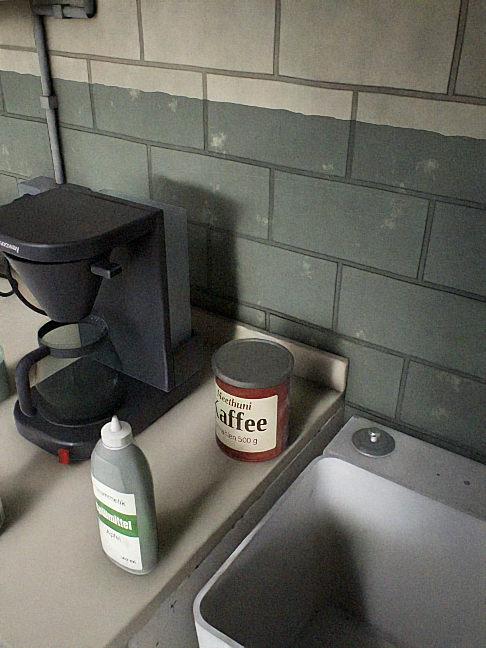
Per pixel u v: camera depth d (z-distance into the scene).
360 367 1.021
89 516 0.810
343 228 0.933
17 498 0.836
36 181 1.243
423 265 0.885
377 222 0.897
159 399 0.965
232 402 0.854
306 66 0.861
